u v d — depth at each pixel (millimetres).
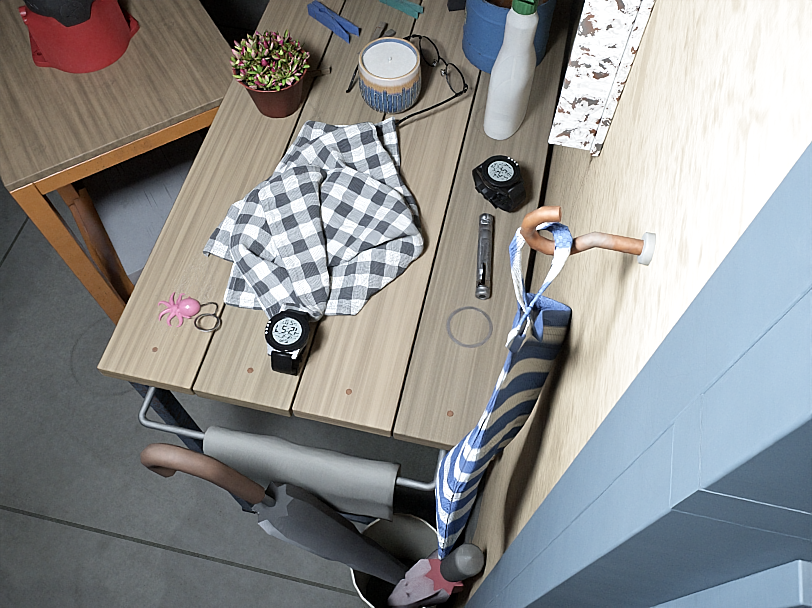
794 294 121
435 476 839
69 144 1136
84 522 1538
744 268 148
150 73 1210
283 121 1027
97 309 1786
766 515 153
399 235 882
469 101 1046
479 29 1018
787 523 155
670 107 273
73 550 1512
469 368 844
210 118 1210
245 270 874
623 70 400
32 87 1195
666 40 310
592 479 258
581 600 308
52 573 1490
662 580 235
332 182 921
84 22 1150
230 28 2267
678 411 173
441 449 854
